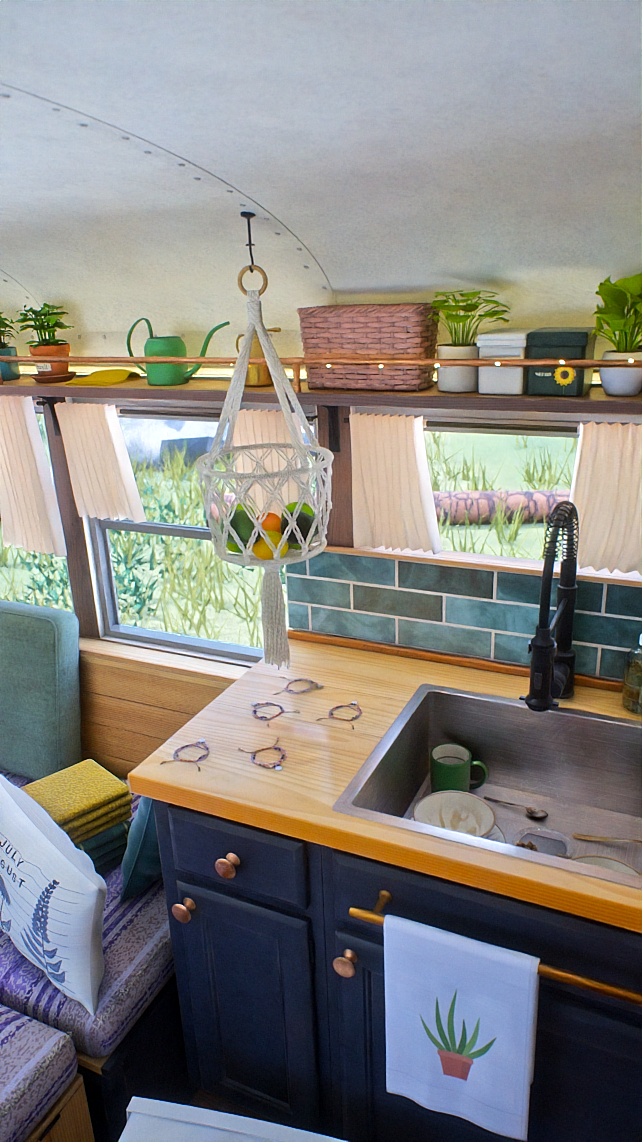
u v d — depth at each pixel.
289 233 1.458
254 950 1.515
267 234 1.478
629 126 0.959
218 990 1.600
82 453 2.031
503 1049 1.235
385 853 1.266
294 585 1.937
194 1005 1.636
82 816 1.809
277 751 1.510
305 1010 1.500
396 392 1.535
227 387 1.701
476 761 1.656
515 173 1.135
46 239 1.636
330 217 1.372
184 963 1.636
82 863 1.533
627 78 0.825
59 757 2.165
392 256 1.490
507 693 1.682
